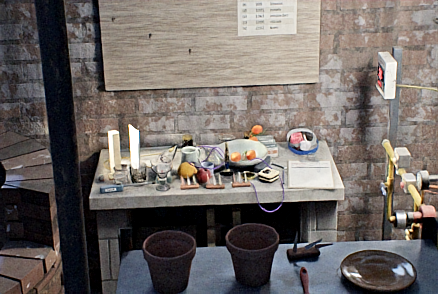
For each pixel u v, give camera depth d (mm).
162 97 4153
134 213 4340
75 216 1792
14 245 3435
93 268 4482
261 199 3742
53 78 1677
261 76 4097
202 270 2141
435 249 2208
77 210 1792
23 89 4115
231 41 4030
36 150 3743
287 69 4088
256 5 3970
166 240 2105
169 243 2104
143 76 4082
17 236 3468
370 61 4112
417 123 4235
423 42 4082
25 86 4110
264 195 3735
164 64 4063
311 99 4172
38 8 1634
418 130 4248
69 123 1721
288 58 4068
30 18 3993
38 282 3313
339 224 4426
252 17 3991
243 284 2067
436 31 4065
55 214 3437
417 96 4183
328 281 2077
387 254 2154
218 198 3735
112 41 4016
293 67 4085
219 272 2130
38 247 3413
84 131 4202
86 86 4119
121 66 4061
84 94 4133
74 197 1778
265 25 4006
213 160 4046
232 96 4156
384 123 4231
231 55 4055
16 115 4162
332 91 4162
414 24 4050
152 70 4072
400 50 3729
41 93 4125
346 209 4396
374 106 4196
